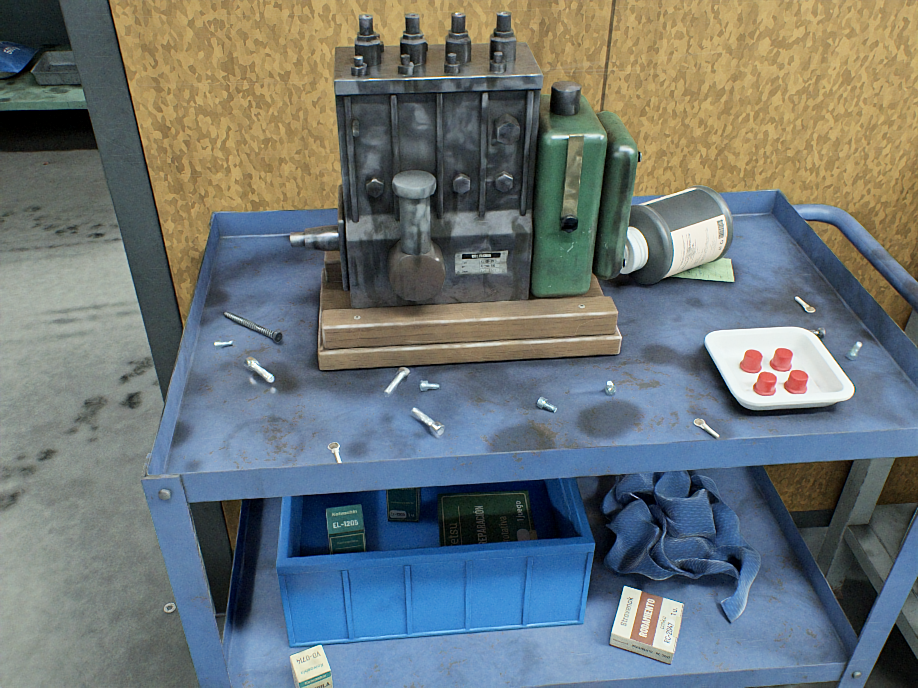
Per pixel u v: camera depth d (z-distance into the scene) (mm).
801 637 1012
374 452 764
